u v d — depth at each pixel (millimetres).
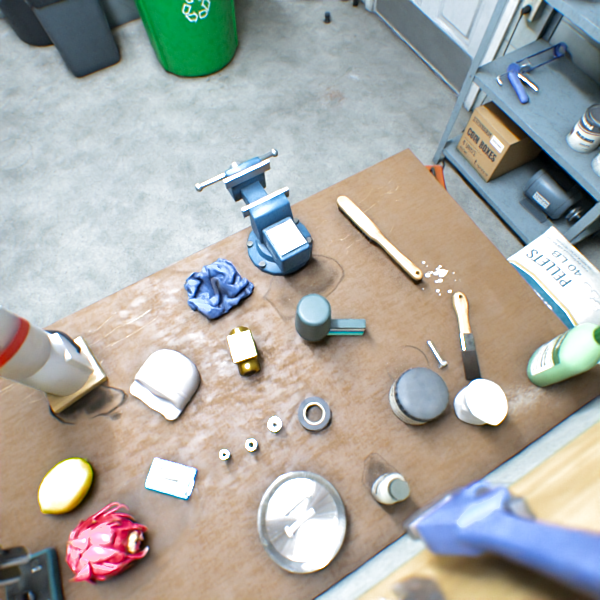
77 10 2128
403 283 915
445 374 835
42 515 738
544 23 1740
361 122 2273
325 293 906
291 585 696
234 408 810
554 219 1879
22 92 2374
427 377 761
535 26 1779
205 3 2067
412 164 1045
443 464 769
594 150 1522
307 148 2203
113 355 853
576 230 1596
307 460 773
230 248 952
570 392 820
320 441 786
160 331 873
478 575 371
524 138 1757
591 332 683
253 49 2508
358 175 1033
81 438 789
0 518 736
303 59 2471
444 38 2235
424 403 743
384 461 771
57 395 796
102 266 1929
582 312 1422
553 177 1759
